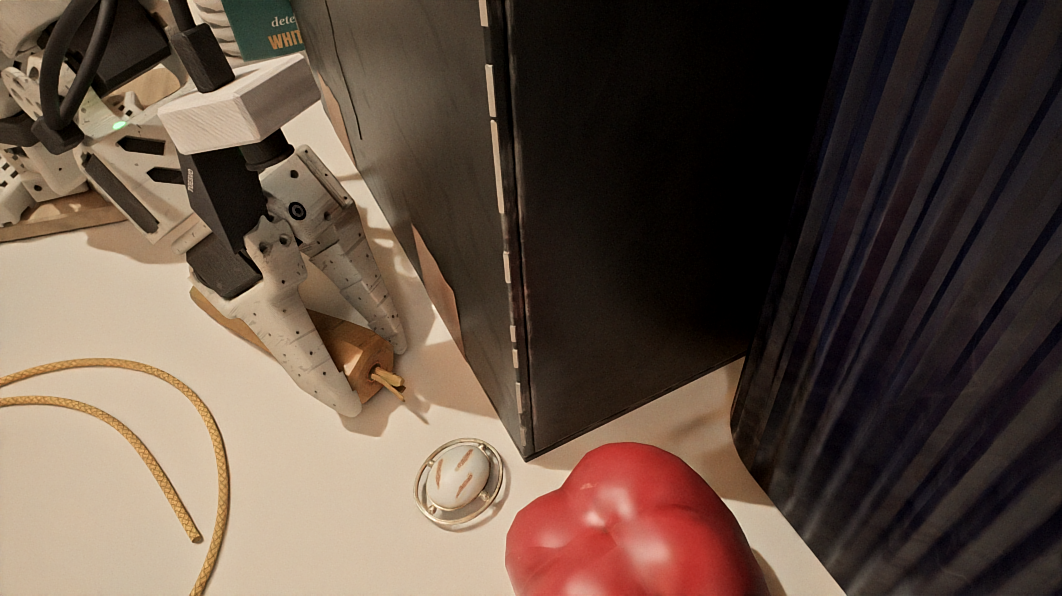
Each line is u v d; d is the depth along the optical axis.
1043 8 0.122
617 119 0.191
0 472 0.309
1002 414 0.164
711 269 0.267
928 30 0.146
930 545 0.210
